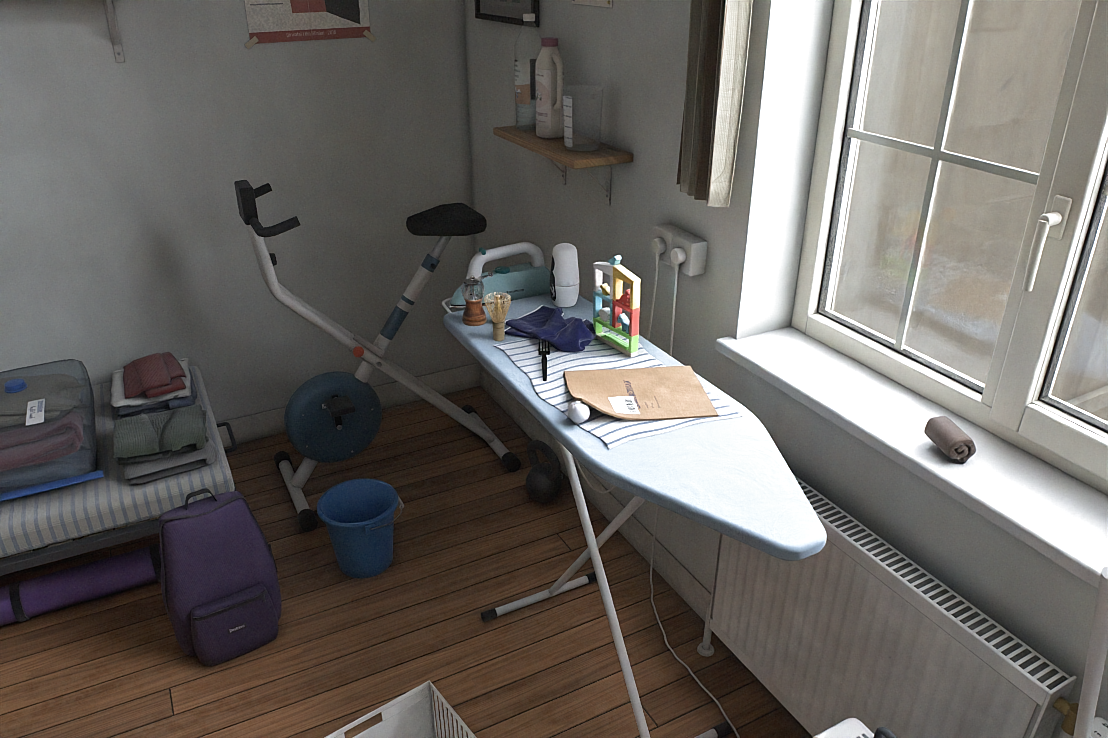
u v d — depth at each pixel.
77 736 1.961
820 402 1.665
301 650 2.223
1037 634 1.360
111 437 2.462
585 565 2.538
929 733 1.498
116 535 2.188
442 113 3.015
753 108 1.706
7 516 2.111
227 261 2.865
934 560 1.531
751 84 1.696
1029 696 1.282
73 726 1.987
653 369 1.782
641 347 1.889
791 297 1.959
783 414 1.834
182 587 2.079
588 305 2.114
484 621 2.312
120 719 2.010
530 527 2.705
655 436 1.548
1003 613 1.414
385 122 2.930
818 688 1.766
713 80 1.681
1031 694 1.277
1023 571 1.361
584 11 2.202
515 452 3.107
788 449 1.844
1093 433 1.362
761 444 1.523
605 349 1.881
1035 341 1.407
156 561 2.403
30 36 2.331
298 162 2.843
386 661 2.191
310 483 2.925
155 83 2.536
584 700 2.077
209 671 2.152
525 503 2.827
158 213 2.695
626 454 1.494
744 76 1.633
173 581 2.068
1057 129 1.313
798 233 1.883
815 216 1.841
